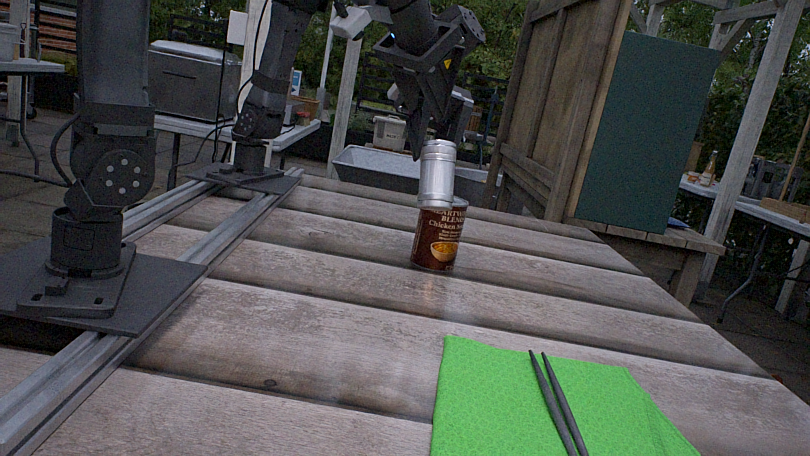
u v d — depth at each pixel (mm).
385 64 17326
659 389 678
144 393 477
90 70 514
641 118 1669
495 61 14564
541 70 2410
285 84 1131
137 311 534
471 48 899
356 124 6725
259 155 1168
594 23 1681
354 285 814
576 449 492
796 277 3545
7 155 4216
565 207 1776
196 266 668
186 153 5592
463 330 734
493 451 468
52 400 401
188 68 2247
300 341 620
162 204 905
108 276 565
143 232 838
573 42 2020
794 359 3244
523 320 810
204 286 710
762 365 3053
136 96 535
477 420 515
